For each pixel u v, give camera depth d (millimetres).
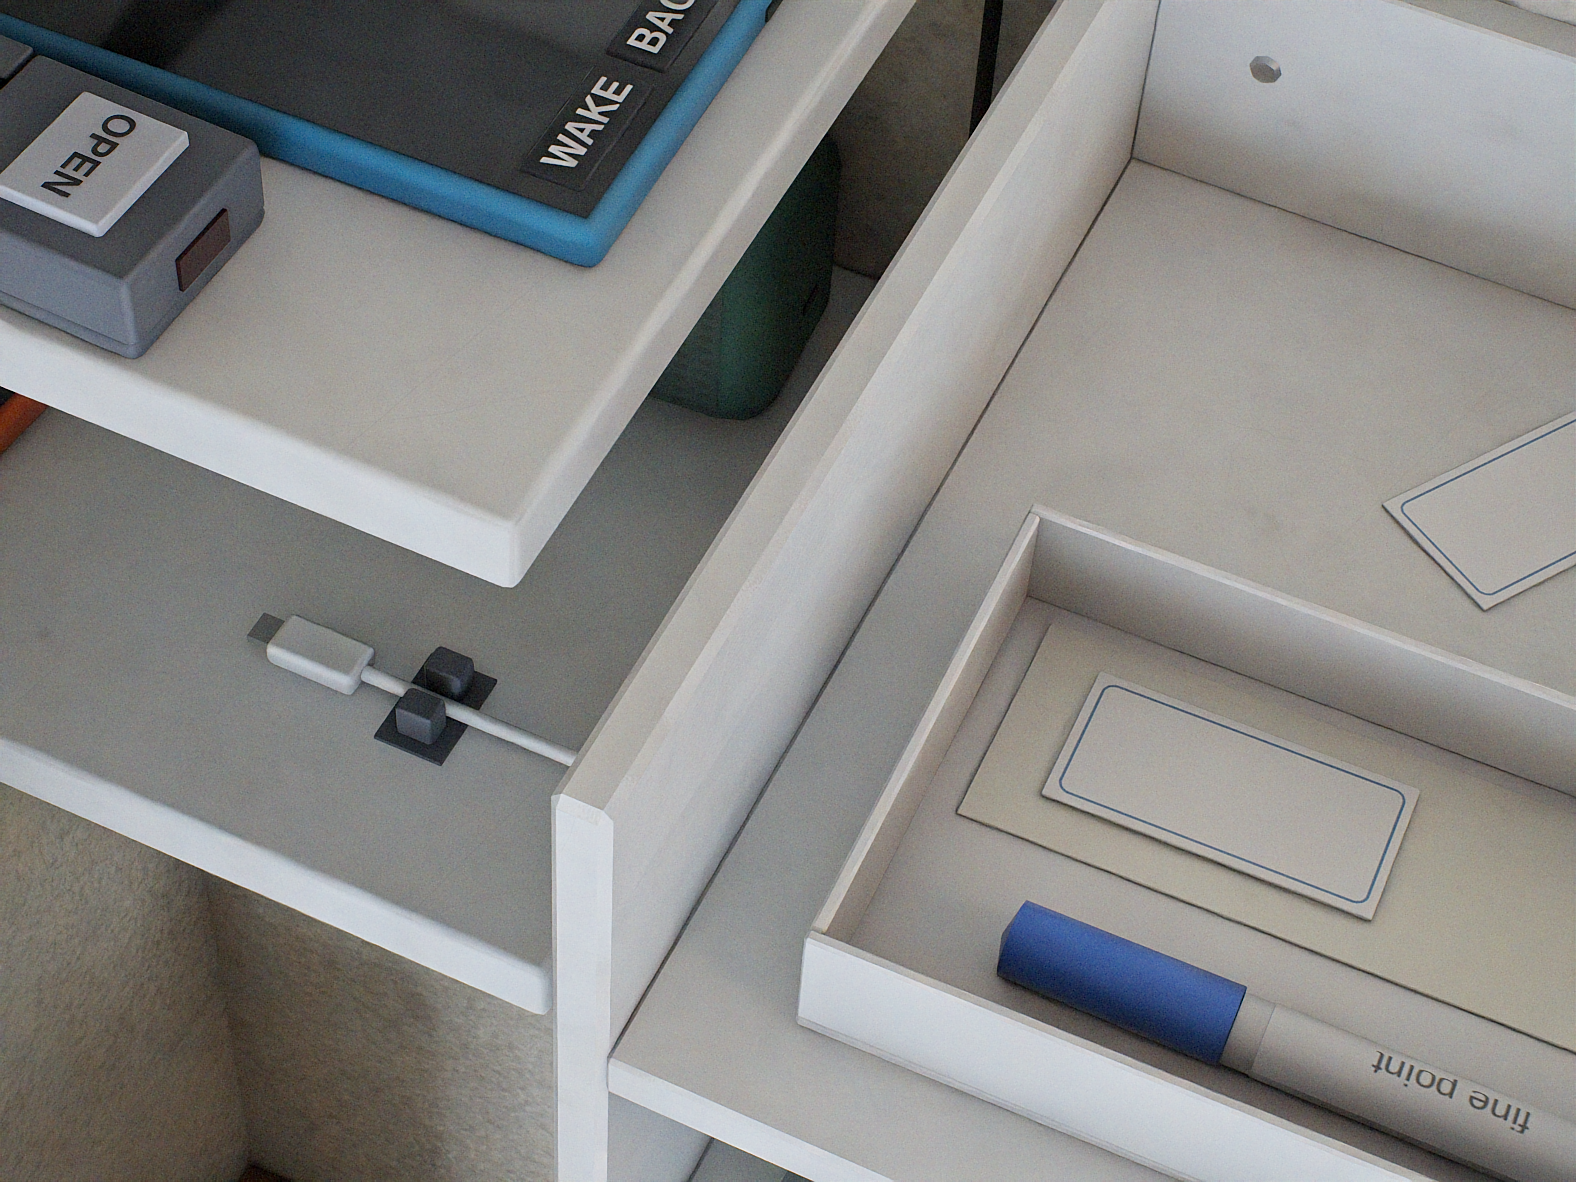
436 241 604
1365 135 719
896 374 606
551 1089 1260
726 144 626
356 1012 1287
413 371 582
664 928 594
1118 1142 576
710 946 605
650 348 594
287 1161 1424
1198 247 737
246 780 722
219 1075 1360
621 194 601
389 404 576
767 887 614
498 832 716
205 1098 1355
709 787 586
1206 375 710
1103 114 705
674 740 549
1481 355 719
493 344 588
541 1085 1261
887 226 824
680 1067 587
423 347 586
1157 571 638
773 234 752
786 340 779
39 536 765
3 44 601
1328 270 734
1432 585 673
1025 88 652
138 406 582
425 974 1237
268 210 607
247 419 573
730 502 784
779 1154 584
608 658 750
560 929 560
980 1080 581
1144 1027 584
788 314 772
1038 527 644
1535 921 614
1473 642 664
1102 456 692
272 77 615
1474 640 664
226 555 764
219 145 586
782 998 598
